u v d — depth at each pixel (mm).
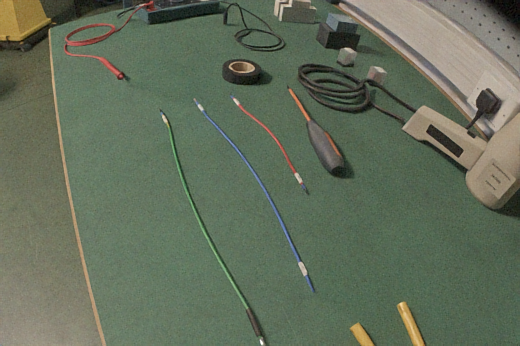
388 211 437
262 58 542
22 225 1324
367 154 470
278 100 497
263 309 382
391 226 429
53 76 515
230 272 393
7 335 1181
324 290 393
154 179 430
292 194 433
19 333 1186
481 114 450
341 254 410
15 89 1648
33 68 1727
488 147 399
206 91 496
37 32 1778
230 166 442
